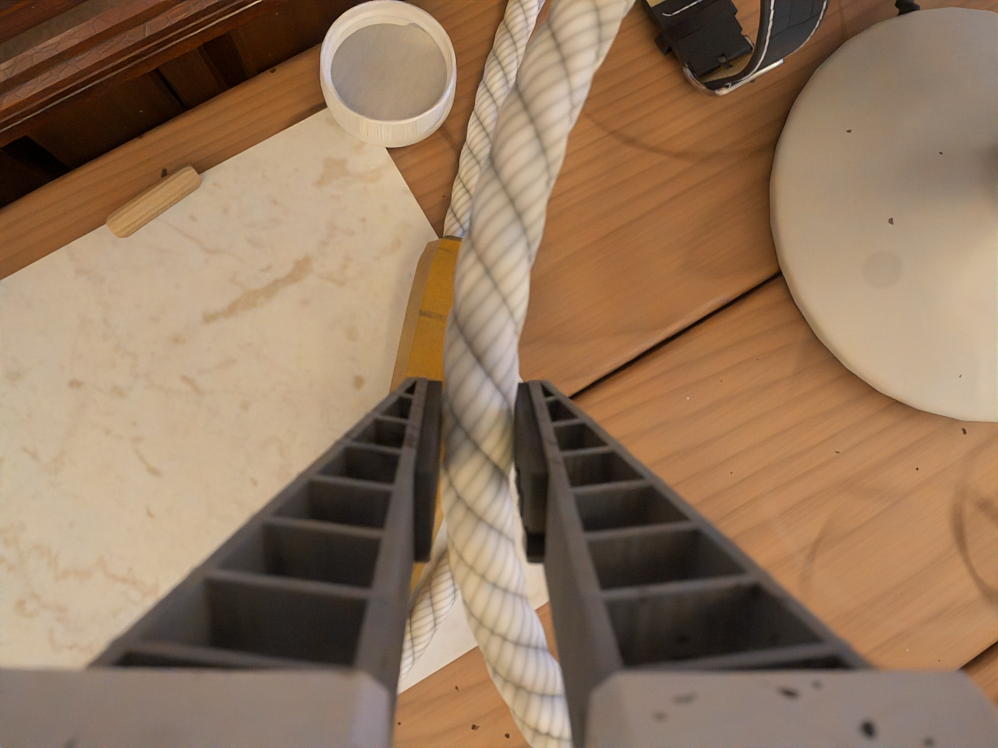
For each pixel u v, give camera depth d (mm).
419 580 224
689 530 70
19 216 227
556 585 75
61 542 217
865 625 236
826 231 228
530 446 90
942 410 231
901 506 240
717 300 243
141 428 222
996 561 241
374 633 54
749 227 245
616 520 79
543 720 117
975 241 218
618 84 246
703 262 243
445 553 219
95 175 230
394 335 231
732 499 236
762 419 239
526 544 85
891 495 240
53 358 222
